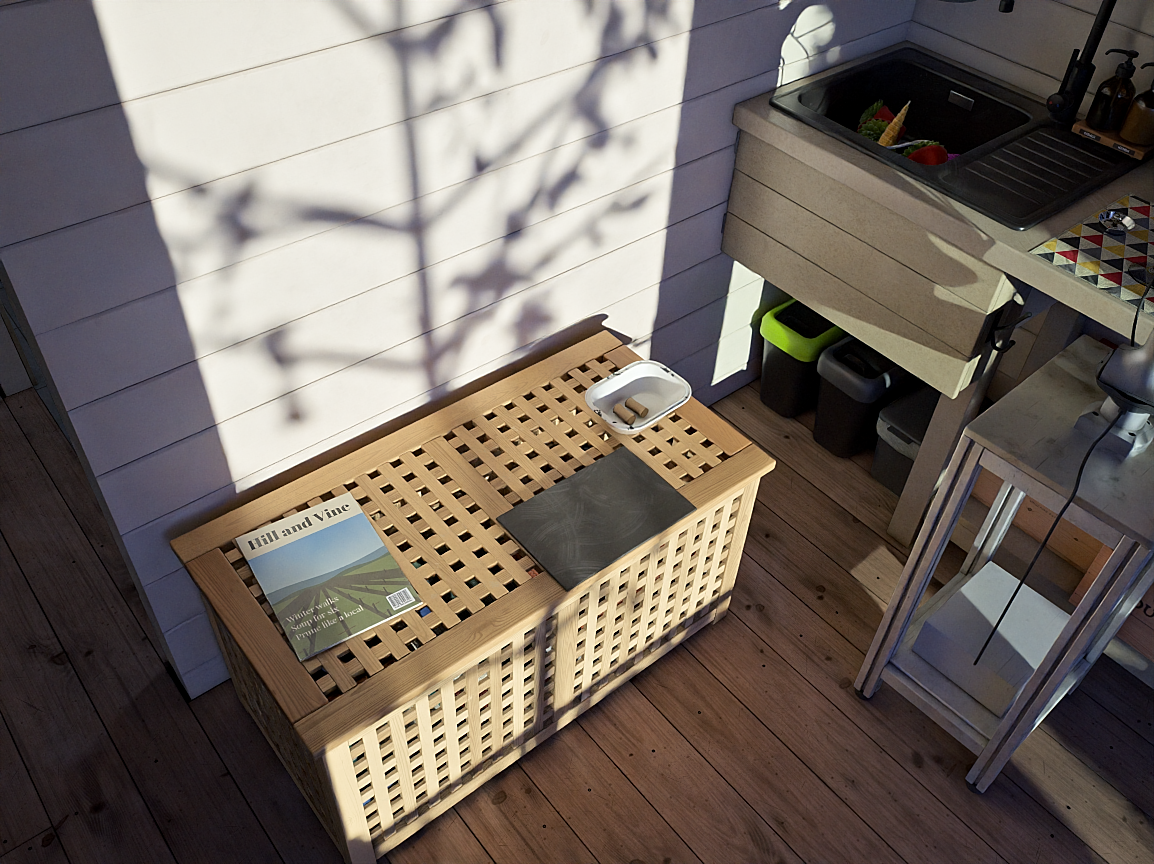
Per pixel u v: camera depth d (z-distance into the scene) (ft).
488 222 5.932
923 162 6.706
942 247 6.066
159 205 4.545
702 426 6.388
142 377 5.006
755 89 6.835
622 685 6.889
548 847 6.064
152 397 5.112
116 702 6.650
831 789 6.406
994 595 6.536
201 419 5.398
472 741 5.834
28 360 9.076
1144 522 4.711
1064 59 6.805
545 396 6.539
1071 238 5.694
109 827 6.051
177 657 6.350
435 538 5.650
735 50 6.474
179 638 6.264
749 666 7.037
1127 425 5.034
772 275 7.317
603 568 5.524
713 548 6.506
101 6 3.918
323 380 5.807
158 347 4.968
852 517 8.086
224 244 4.872
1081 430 5.141
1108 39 6.530
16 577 7.348
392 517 5.745
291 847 6.004
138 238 4.570
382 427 6.359
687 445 6.261
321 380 5.801
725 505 6.232
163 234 4.638
